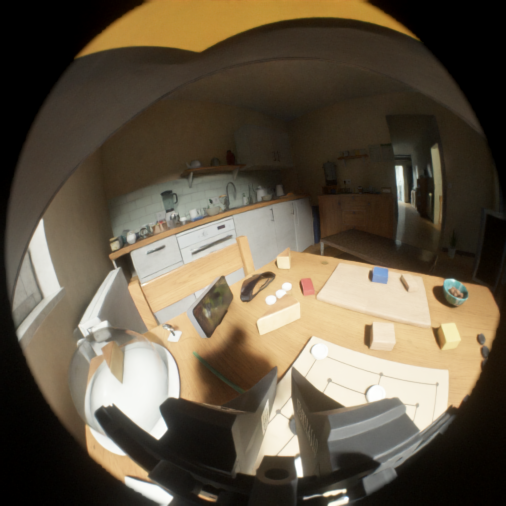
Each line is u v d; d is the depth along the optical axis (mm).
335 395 131
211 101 1626
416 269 672
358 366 157
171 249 1148
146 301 345
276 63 1013
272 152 2138
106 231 937
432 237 1716
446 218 1060
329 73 1092
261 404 50
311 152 2698
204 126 1676
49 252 164
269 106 2073
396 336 175
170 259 1149
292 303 291
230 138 1980
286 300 304
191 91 1260
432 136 1320
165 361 221
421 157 2610
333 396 131
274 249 1999
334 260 507
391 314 212
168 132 1382
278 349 245
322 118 2204
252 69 1102
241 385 188
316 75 1186
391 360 143
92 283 469
